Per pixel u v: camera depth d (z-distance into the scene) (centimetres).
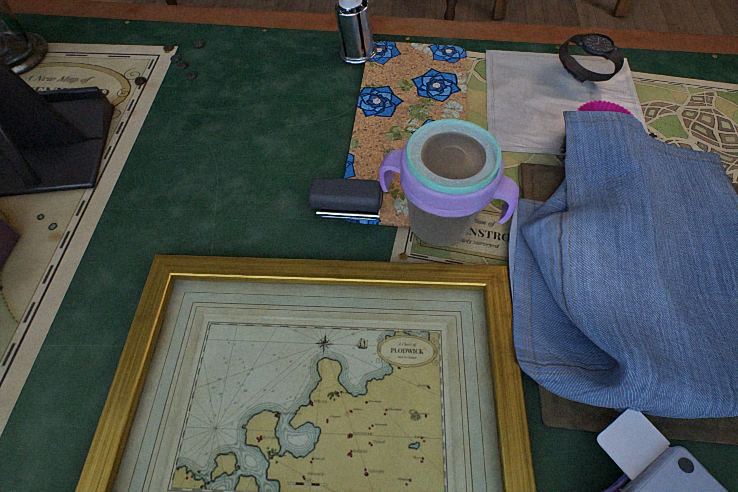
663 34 66.2
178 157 54.4
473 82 60.8
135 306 44.2
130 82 61.7
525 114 57.4
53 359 41.5
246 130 56.7
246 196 51.2
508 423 36.2
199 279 44.4
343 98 59.6
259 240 48.1
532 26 67.7
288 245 47.7
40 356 41.7
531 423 38.1
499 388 37.7
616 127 49.6
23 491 35.9
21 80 44.0
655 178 49.4
